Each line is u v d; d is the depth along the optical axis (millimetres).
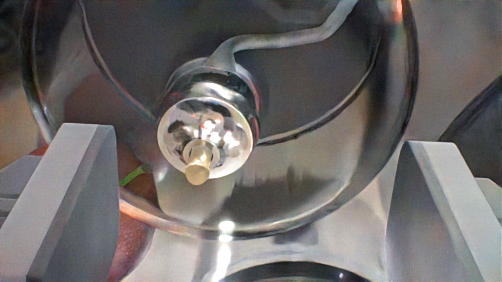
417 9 187
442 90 200
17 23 197
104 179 93
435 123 207
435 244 81
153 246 241
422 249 86
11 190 86
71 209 76
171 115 128
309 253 238
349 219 229
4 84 208
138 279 250
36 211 75
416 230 89
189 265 245
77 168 84
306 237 234
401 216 98
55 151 87
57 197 78
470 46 192
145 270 248
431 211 83
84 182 81
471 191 84
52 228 72
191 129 126
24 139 219
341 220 229
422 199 87
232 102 128
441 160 91
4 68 205
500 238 75
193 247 240
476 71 196
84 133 92
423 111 205
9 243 70
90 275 87
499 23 188
